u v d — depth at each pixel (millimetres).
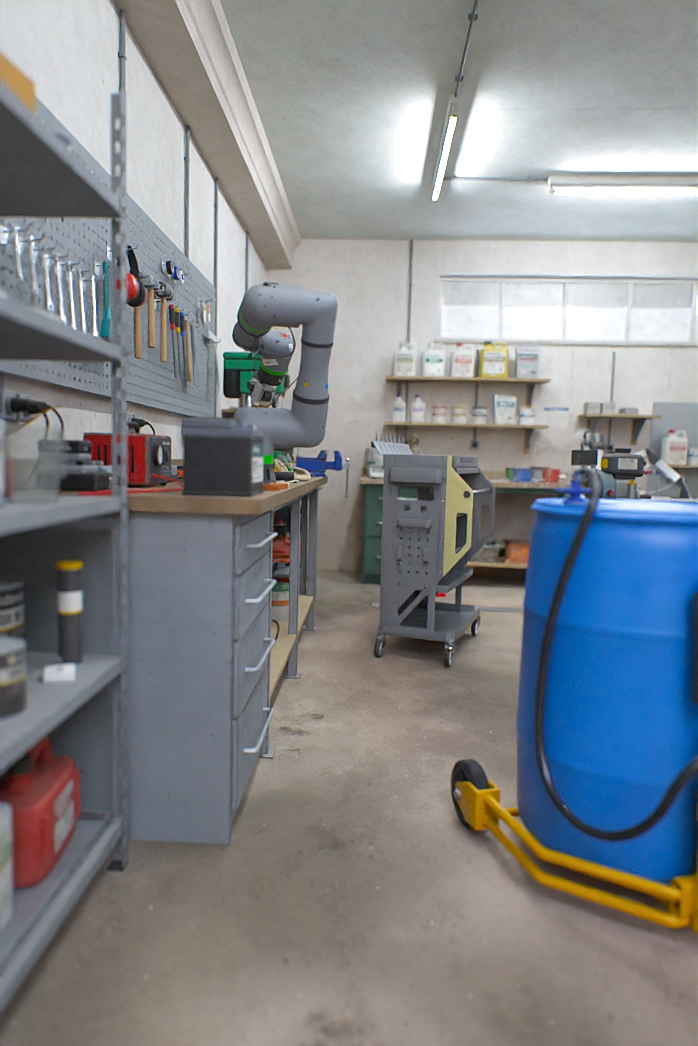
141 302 2475
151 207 3021
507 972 1384
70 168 1316
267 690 2340
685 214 5245
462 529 4057
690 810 1493
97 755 1810
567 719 1572
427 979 1360
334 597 5077
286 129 4041
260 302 2098
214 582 1755
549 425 6080
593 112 3760
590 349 6011
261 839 1843
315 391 2286
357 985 1340
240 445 1725
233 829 1889
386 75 3448
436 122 3914
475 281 6111
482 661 3539
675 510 1518
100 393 2404
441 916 1550
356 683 3144
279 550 5157
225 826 1809
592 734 1532
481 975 1374
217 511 1709
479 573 6225
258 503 1702
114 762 1702
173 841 1820
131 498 1717
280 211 5142
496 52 3232
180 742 1796
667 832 1498
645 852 1509
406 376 5849
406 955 1425
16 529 1145
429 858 1774
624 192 4601
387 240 6020
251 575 1946
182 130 3451
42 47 2027
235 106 3553
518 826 1682
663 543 1459
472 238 5931
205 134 3580
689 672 1464
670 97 3588
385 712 2792
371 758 2359
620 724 1500
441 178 4447
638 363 6001
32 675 1511
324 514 6251
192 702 1785
